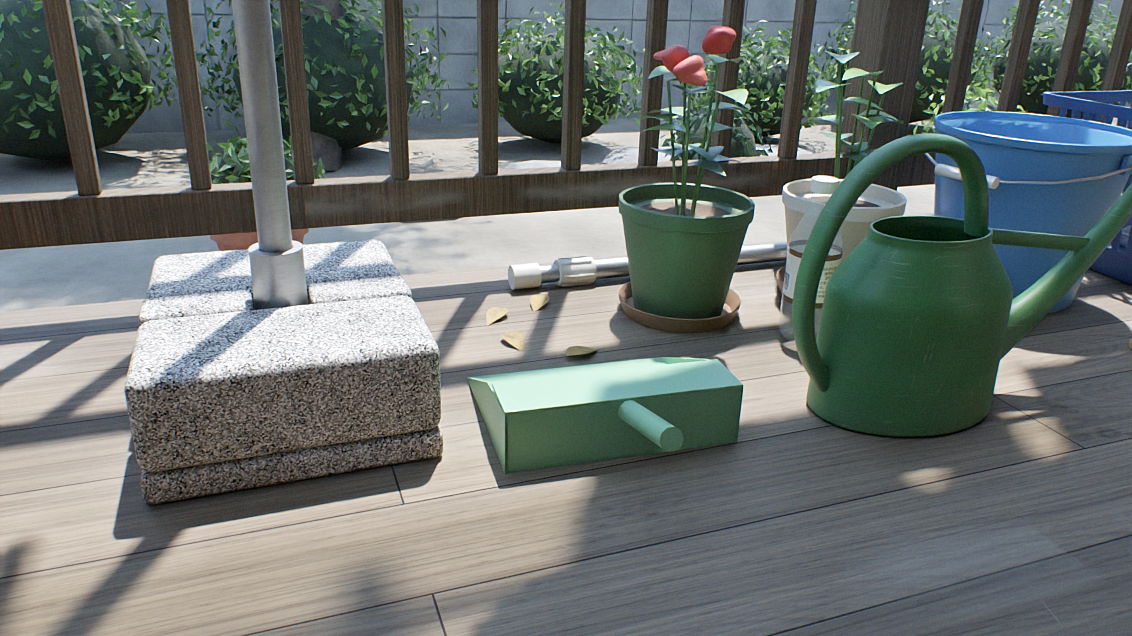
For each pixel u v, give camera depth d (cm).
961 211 120.9
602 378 83.7
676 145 114.0
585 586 65.1
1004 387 99.4
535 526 71.8
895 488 79.0
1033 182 111.3
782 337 110.9
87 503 72.7
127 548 67.5
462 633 60.1
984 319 84.5
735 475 80.1
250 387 71.7
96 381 93.3
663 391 81.5
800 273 84.1
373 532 70.4
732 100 131.5
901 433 87.0
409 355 76.1
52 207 102.7
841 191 81.7
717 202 119.2
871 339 84.4
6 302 228.0
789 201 119.2
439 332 108.7
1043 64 518.8
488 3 113.2
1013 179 113.7
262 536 69.4
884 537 72.0
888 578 67.1
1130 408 95.5
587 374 84.4
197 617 60.7
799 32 131.8
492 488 76.8
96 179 103.9
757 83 438.3
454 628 60.5
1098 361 107.1
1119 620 63.6
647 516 73.7
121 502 73.0
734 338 110.0
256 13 75.8
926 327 83.0
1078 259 94.6
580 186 126.8
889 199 123.8
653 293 111.7
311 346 75.5
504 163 406.5
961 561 69.4
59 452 79.9
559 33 411.3
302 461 75.9
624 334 110.1
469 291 122.6
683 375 84.9
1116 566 69.5
